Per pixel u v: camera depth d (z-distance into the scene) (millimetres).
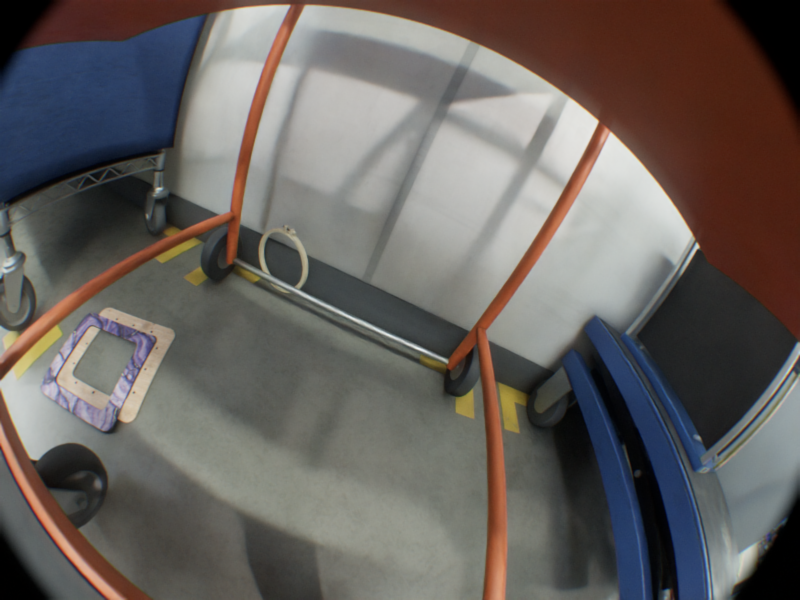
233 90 373
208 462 245
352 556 223
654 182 300
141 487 162
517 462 438
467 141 379
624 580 96
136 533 111
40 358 139
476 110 346
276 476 278
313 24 286
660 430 206
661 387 271
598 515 345
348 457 345
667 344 302
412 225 481
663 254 363
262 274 493
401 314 581
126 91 187
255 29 288
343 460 338
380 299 572
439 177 424
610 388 391
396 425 425
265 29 290
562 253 440
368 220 492
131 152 289
